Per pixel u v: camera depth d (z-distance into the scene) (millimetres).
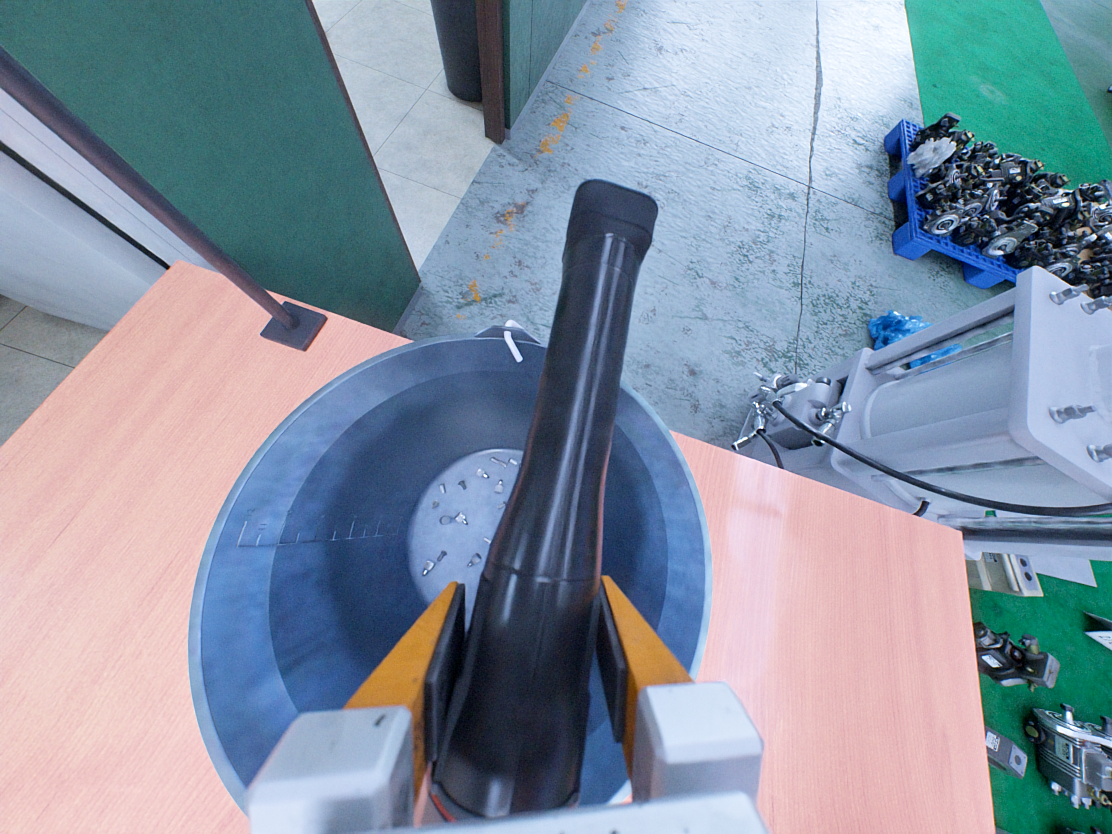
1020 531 768
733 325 1574
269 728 192
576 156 1758
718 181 1888
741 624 459
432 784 70
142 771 322
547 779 69
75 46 372
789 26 2645
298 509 249
